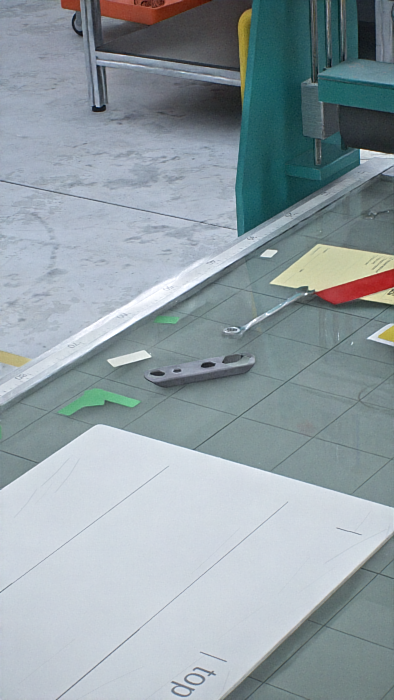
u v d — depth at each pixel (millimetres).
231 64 5543
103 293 4492
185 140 5602
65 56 6625
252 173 2496
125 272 4613
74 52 6671
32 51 6722
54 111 5980
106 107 5986
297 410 1931
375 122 2435
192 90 6110
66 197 5176
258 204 2527
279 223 2432
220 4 6274
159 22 6089
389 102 2394
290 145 2566
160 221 4945
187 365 2004
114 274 4605
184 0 6558
